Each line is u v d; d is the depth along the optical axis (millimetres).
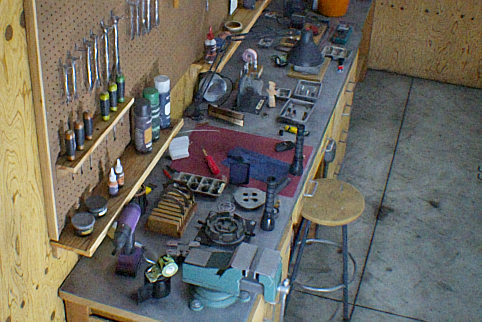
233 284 2573
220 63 3560
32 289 2492
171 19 3187
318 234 4277
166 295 2649
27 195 2345
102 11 2545
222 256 2615
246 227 2952
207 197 3122
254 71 3926
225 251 2849
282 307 2599
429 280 3952
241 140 3462
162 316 2573
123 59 2791
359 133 5137
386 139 5076
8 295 2341
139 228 2959
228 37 3361
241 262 2525
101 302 2626
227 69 4021
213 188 3134
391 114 5338
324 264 4070
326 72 3998
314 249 4172
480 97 5536
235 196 3096
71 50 2387
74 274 2742
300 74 3941
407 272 4007
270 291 2530
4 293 2314
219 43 3650
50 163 2380
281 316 2622
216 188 3132
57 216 2514
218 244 2870
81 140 2466
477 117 5304
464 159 4877
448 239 4224
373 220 4375
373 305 3809
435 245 4184
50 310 2654
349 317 3743
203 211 3047
